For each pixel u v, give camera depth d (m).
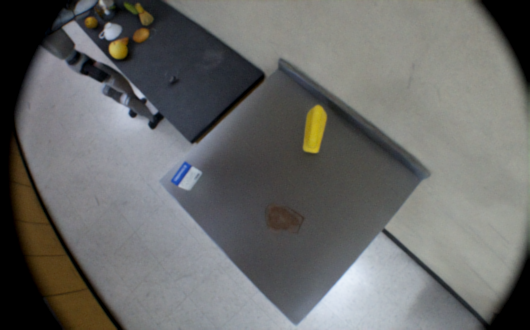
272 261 0.666
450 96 0.433
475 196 0.585
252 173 0.737
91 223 1.674
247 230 0.693
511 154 0.405
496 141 0.417
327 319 1.410
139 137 1.828
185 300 1.495
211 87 0.986
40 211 1.580
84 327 1.161
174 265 1.559
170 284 1.527
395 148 0.684
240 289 1.493
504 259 0.661
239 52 1.026
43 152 1.877
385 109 0.618
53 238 1.510
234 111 0.797
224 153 0.761
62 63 2.144
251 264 0.668
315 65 0.699
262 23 0.721
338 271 0.647
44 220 1.554
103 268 1.581
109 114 1.911
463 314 1.338
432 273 1.374
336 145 0.741
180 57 1.042
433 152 0.597
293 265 0.659
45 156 1.864
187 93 0.987
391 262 1.469
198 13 1.001
